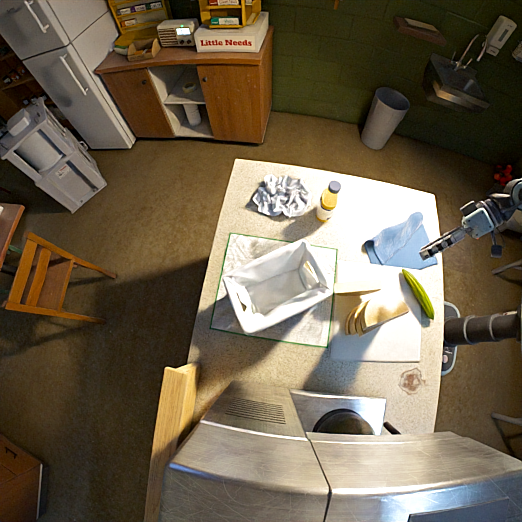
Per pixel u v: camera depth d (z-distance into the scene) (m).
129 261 1.701
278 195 0.805
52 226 1.818
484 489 0.144
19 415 1.263
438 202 1.846
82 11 0.981
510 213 0.362
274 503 0.158
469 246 1.710
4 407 1.270
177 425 0.448
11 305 0.787
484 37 0.904
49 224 1.826
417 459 0.213
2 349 1.436
